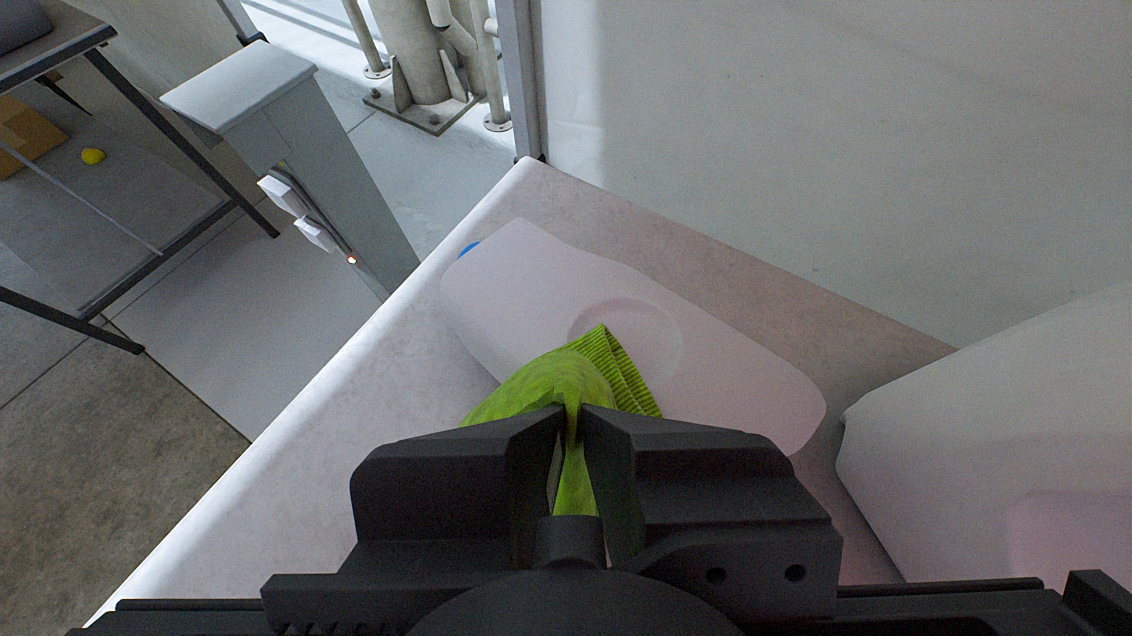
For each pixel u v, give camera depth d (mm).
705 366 201
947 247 443
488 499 73
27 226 1156
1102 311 152
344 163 740
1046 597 67
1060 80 299
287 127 623
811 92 398
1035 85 306
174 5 999
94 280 1067
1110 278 388
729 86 434
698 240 387
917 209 424
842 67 368
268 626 67
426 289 361
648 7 402
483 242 277
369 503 73
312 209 747
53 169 1268
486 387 318
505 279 253
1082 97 301
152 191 1221
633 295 234
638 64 453
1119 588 60
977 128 345
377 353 331
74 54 747
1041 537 168
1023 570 174
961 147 362
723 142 489
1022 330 177
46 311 957
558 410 126
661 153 539
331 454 294
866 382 320
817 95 397
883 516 240
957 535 196
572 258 257
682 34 410
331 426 303
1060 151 335
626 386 185
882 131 387
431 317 347
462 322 258
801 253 547
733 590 60
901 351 333
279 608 61
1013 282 444
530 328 229
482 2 1264
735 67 416
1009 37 294
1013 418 162
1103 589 60
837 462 270
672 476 72
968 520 188
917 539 220
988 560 184
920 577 228
